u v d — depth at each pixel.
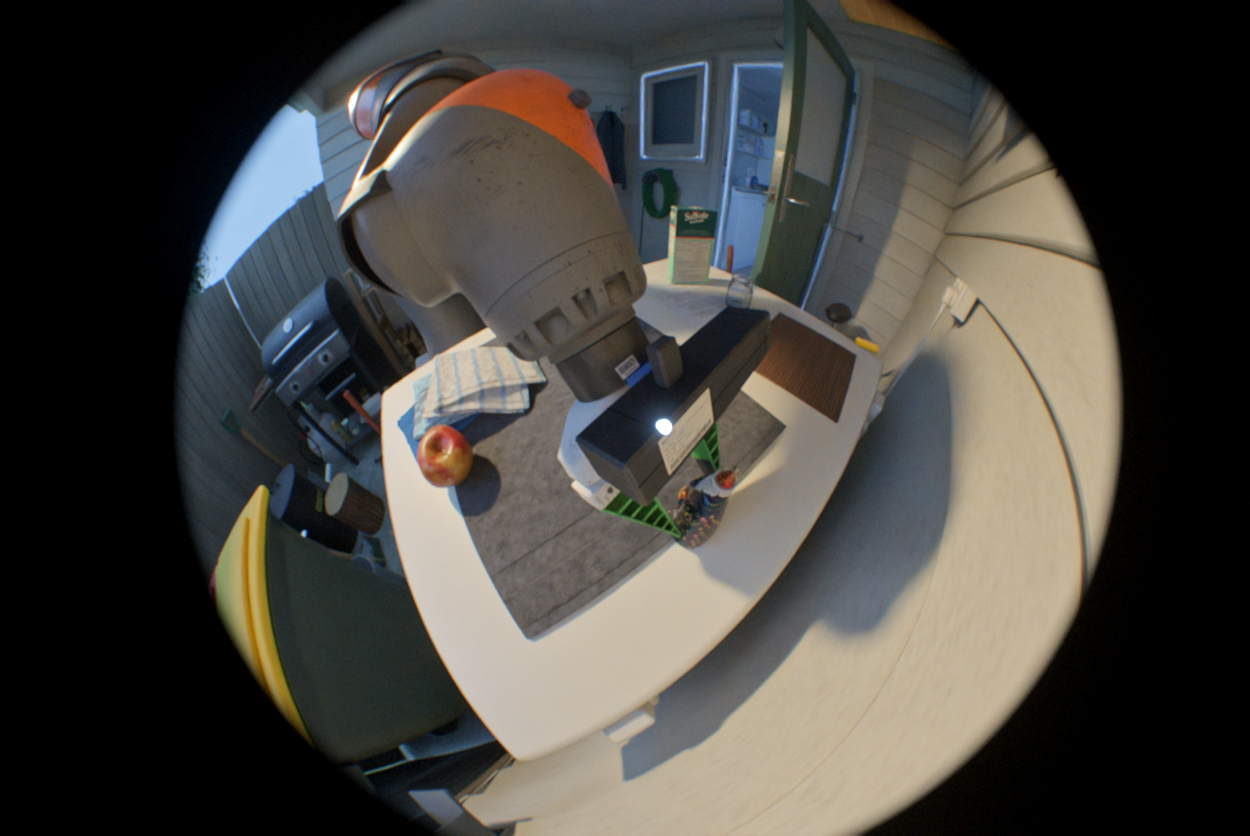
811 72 0.282
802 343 0.433
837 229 0.965
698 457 0.238
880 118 0.408
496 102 0.052
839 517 0.465
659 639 0.177
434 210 0.071
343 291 0.773
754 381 0.372
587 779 0.113
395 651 0.251
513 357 0.366
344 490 0.695
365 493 0.839
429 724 0.149
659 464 0.093
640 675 0.155
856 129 0.558
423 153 0.051
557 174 0.085
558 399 0.341
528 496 0.256
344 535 0.711
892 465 0.371
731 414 0.328
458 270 0.099
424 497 0.246
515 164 0.073
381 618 0.288
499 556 0.213
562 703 0.130
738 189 1.975
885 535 0.236
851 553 0.301
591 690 0.142
